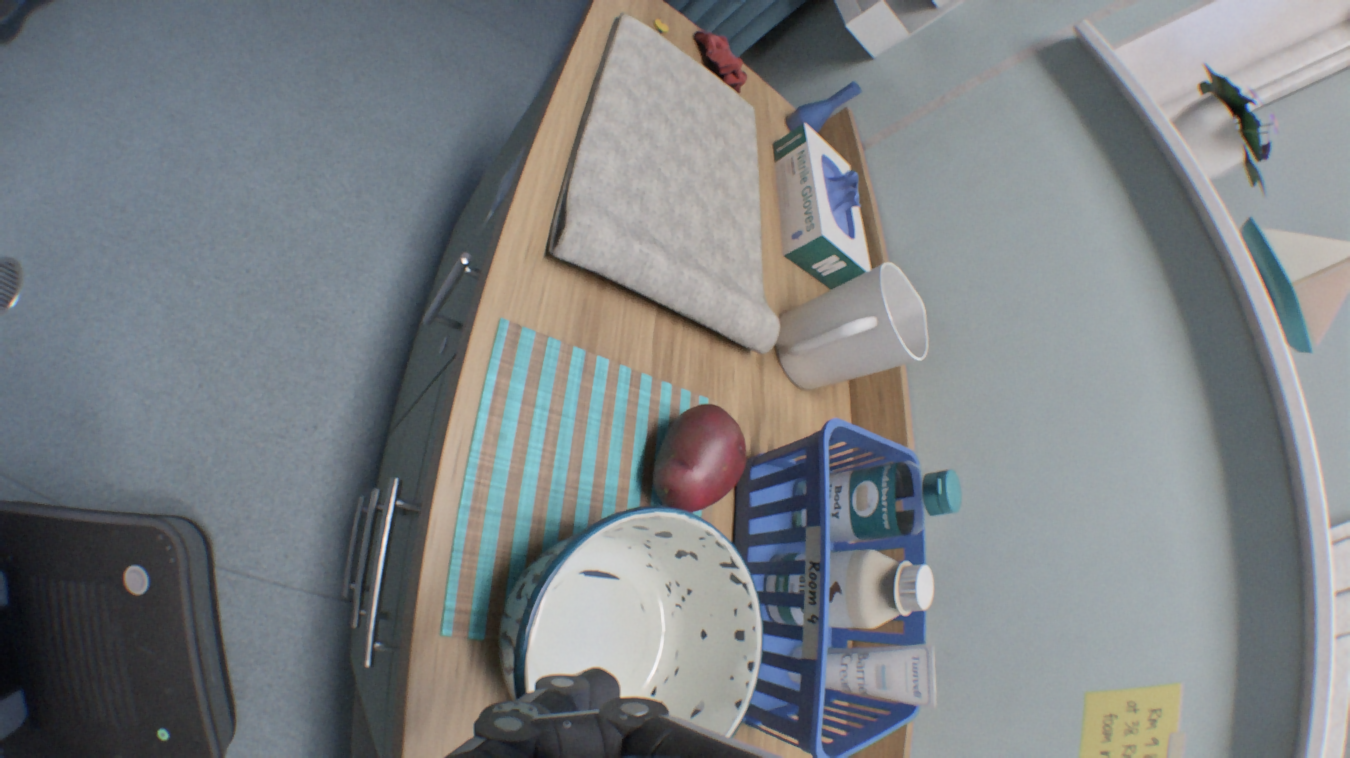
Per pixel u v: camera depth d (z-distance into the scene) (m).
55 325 0.532
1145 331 0.344
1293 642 0.129
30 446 0.446
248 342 0.868
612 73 0.478
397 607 0.434
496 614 0.274
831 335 0.430
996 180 0.538
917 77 0.695
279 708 0.676
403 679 0.235
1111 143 0.400
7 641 0.207
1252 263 0.230
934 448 0.522
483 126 1.448
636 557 0.346
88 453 0.553
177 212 0.784
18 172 0.445
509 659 0.225
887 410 0.568
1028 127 0.506
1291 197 0.264
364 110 1.182
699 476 0.334
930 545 0.484
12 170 0.430
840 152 0.773
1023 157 0.507
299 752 0.661
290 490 0.857
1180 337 0.309
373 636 0.325
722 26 1.127
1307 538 0.142
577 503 0.335
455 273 0.442
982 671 0.377
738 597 0.314
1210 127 0.273
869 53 0.812
